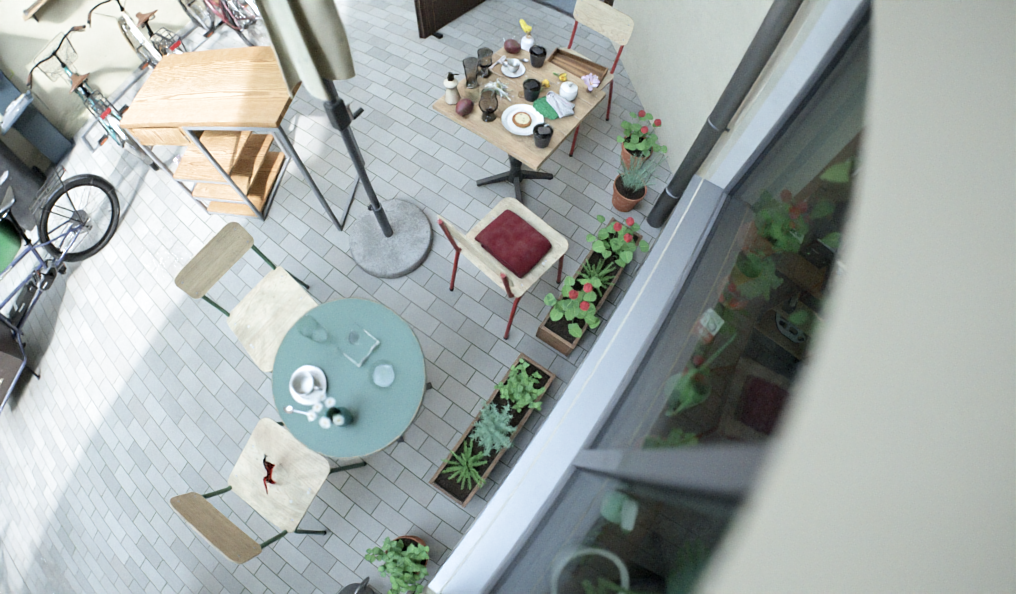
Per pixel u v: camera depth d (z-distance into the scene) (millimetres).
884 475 138
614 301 2425
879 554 113
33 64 2106
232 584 1805
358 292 2407
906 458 130
